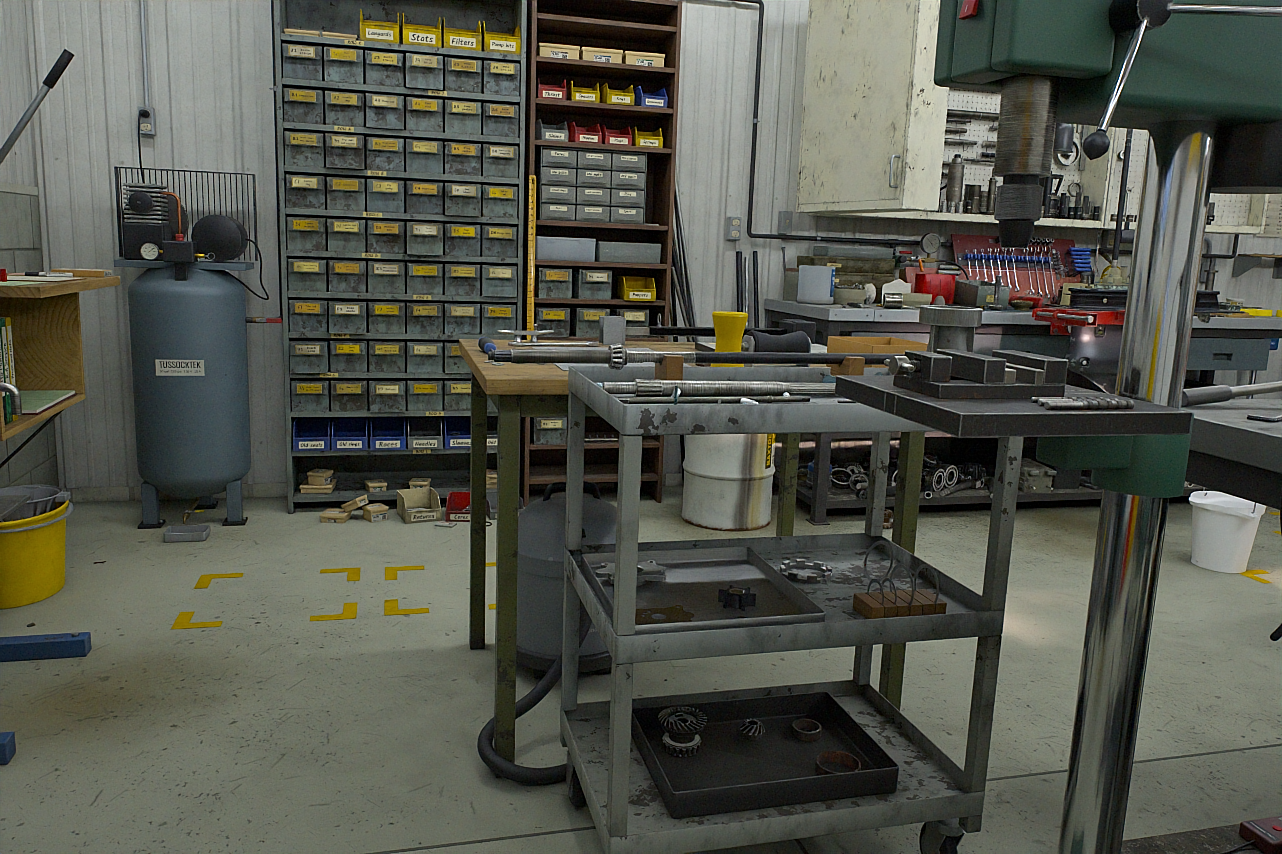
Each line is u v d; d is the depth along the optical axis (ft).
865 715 6.495
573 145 12.692
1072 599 10.544
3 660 8.028
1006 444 5.065
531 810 6.215
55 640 8.111
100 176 12.211
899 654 7.234
